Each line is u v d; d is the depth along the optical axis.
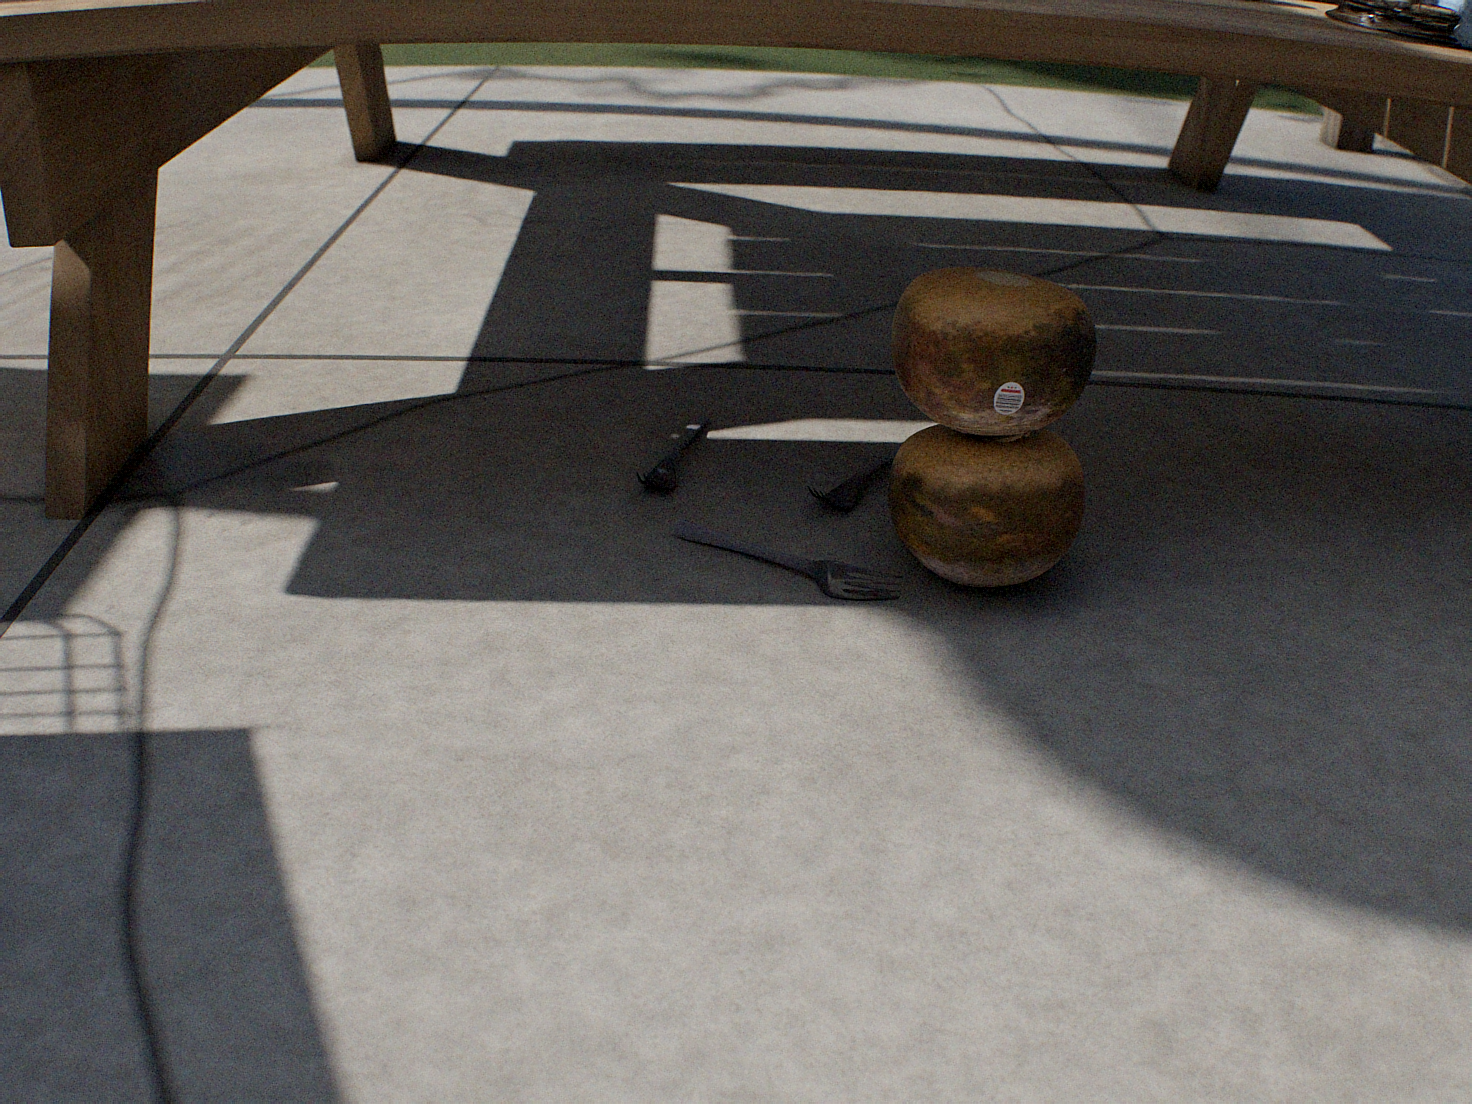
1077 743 0.869
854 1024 0.661
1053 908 0.736
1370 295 1.757
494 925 0.710
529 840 0.771
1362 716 0.901
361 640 0.940
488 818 0.785
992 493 0.949
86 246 1.064
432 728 0.857
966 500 0.955
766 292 1.610
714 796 0.812
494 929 0.708
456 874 0.743
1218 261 1.838
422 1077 0.619
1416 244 2.023
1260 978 0.689
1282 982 0.686
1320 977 0.689
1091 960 0.702
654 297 1.580
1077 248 1.843
